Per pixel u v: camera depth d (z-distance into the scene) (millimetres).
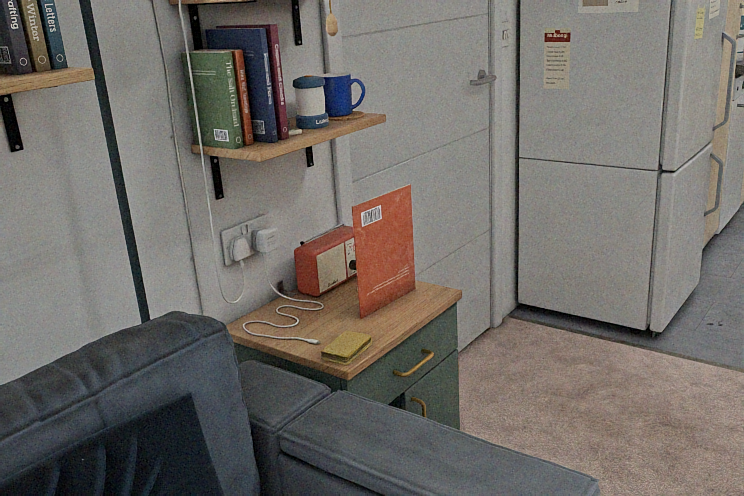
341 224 1972
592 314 2934
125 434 1061
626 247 2758
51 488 950
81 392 1076
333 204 2039
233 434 1289
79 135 1387
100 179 1438
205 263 1694
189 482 1108
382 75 2128
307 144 1590
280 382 1521
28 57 1144
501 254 2923
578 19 2592
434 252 2534
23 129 1299
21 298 1346
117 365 1127
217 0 1413
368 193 2167
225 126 1518
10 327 1339
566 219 2868
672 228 2656
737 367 2595
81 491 981
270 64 1530
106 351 1158
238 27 1550
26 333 1366
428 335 1781
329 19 1081
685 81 2474
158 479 1069
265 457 1407
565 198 2842
